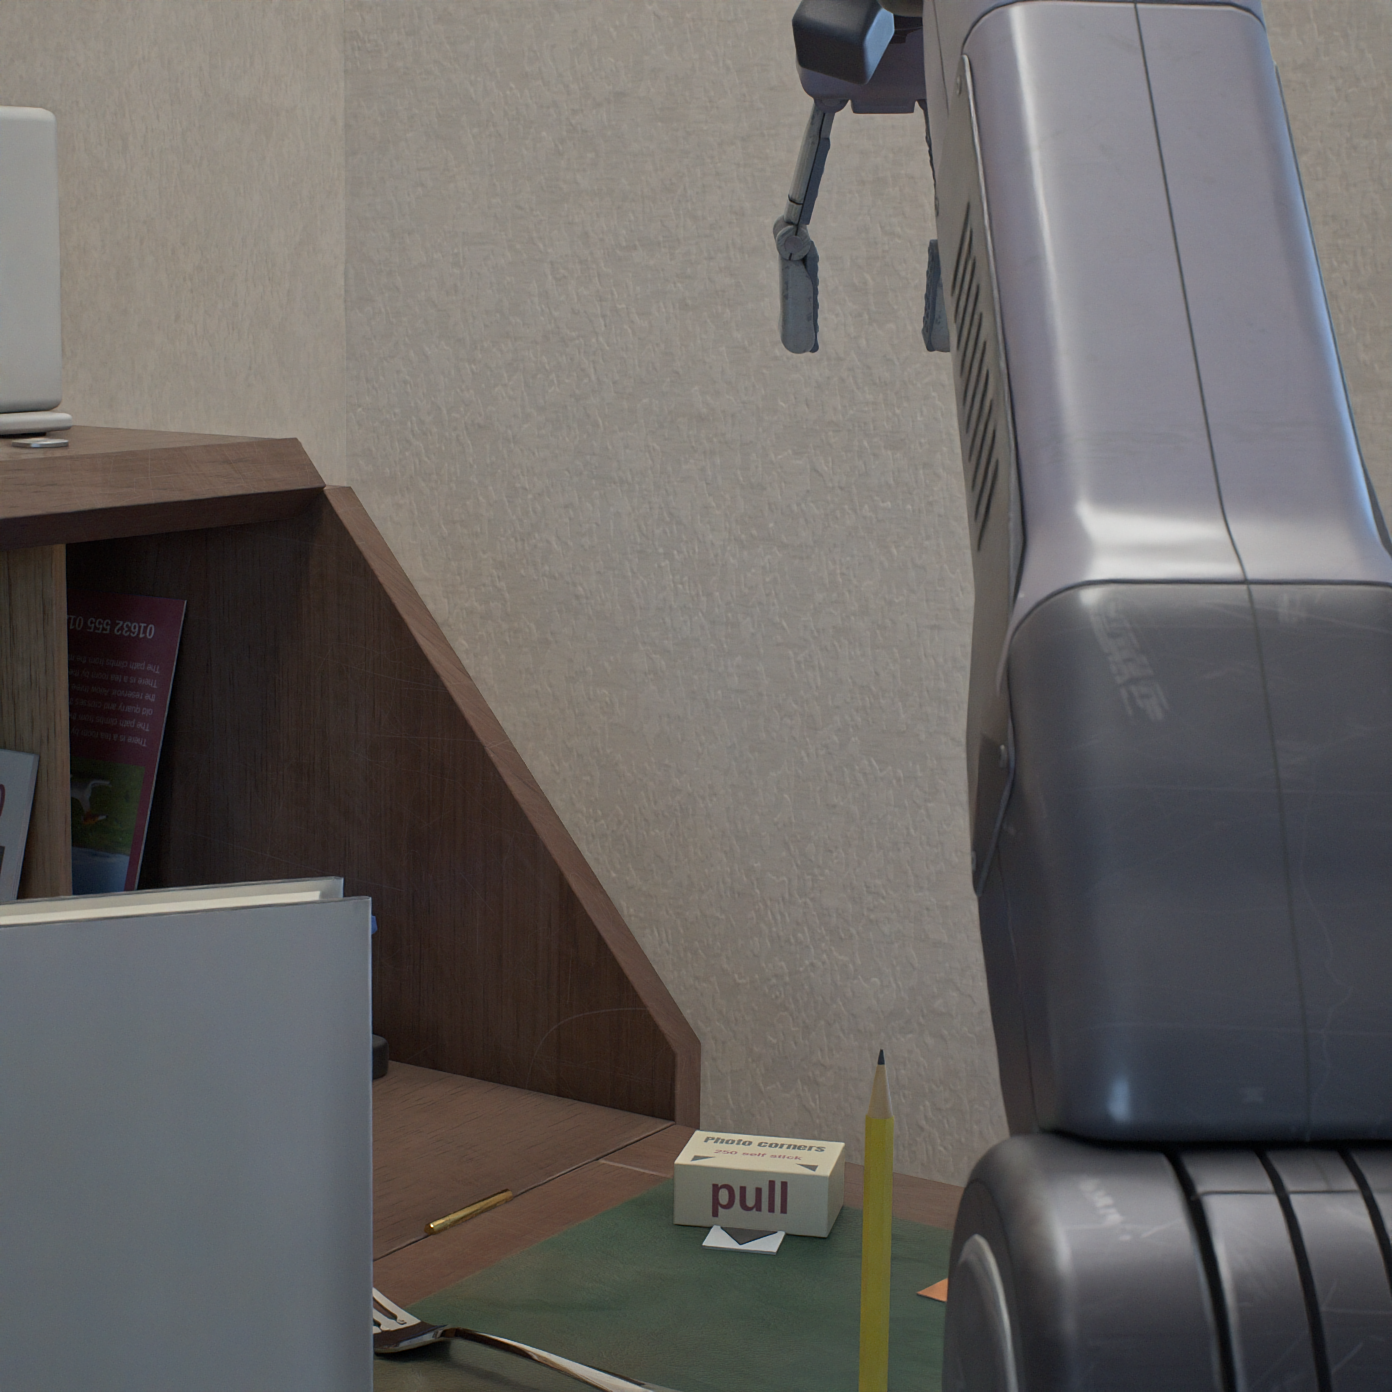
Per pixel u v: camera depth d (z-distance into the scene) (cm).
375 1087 125.7
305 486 126.7
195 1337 66.6
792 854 158.9
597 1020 123.2
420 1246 106.1
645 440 161.0
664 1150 117.6
